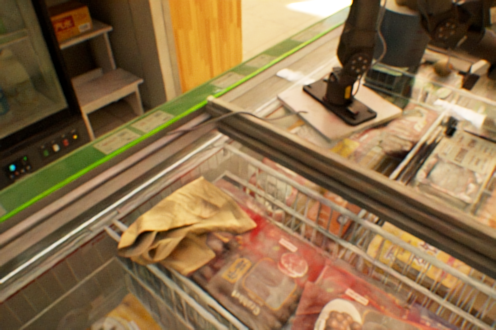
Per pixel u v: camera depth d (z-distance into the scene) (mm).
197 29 2213
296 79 1114
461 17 771
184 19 2108
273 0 3880
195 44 2249
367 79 1377
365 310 512
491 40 784
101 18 2215
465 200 867
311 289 549
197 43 2259
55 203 689
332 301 521
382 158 1288
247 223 663
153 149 807
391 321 523
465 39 794
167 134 838
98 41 2180
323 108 873
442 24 751
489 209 911
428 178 959
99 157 760
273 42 3133
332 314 507
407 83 1357
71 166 744
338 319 502
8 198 681
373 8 729
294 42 1178
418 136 1137
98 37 2156
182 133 852
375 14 740
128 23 2061
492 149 1158
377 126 1254
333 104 860
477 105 1341
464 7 787
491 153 1144
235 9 2388
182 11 2074
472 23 782
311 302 532
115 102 2437
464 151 999
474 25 788
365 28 752
